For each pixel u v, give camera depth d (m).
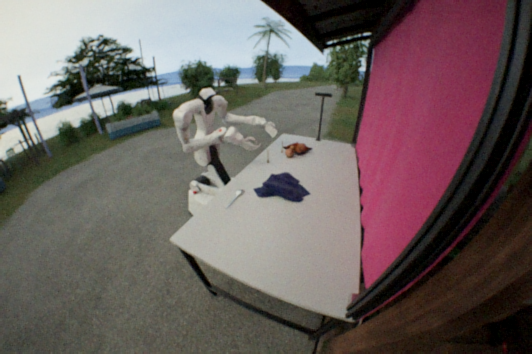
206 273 1.232
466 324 0.144
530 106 0.066
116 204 1.875
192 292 1.079
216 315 0.951
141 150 3.516
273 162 1.320
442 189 0.251
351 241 0.679
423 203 0.306
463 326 0.149
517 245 0.093
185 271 1.227
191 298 1.038
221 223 0.780
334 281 0.530
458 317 0.146
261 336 0.847
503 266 0.103
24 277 0.698
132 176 2.508
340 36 2.528
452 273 0.194
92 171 2.653
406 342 0.246
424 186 0.310
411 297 0.281
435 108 0.283
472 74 0.169
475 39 0.145
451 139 0.234
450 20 0.191
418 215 0.317
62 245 1.170
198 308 0.980
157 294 1.019
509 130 0.092
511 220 0.111
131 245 1.373
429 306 0.213
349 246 0.657
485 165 0.114
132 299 0.939
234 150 3.376
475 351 0.447
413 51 0.394
